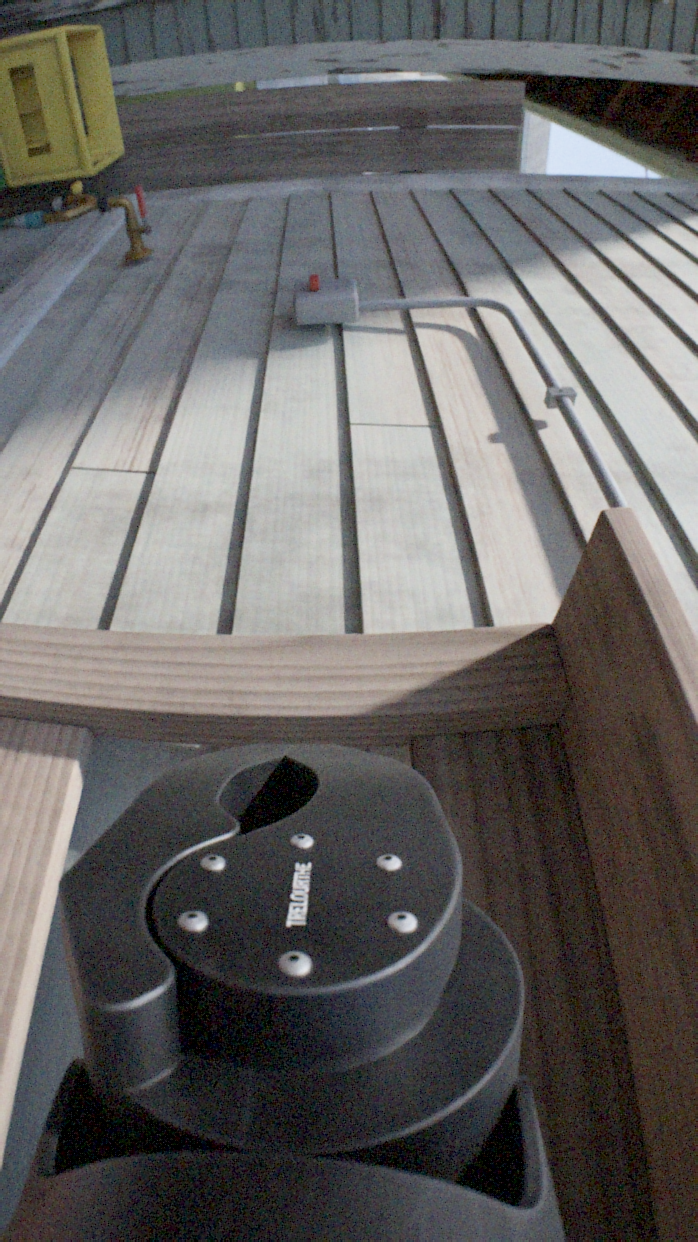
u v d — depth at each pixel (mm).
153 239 1345
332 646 354
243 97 1566
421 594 498
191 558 555
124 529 596
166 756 392
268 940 56
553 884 243
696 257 1073
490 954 62
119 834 83
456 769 308
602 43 1492
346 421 723
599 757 261
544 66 1538
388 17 1507
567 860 252
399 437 682
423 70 1577
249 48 1582
